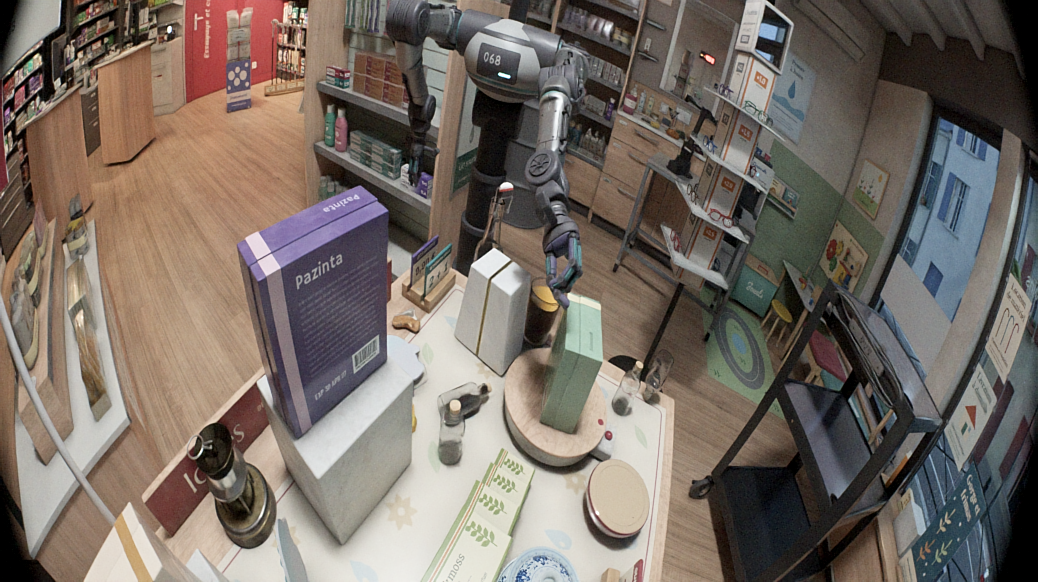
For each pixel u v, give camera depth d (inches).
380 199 82.38
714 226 53.15
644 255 122.40
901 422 18.06
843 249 87.46
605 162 116.46
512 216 110.07
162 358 42.05
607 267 108.79
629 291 102.30
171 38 100.26
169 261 57.71
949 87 26.53
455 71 50.83
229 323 54.97
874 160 71.92
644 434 25.37
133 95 70.79
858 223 79.93
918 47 39.66
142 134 83.27
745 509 46.66
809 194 100.36
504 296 23.52
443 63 63.09
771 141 102.31
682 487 57.71
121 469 16.68
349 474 13.41
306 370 11.51
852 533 32.35
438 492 18.72
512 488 17.20
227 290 60.17
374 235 12.66
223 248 68.06
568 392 20.24
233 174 91.96
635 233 114.87
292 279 9.72
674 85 111.77
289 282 9.63
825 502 27.09
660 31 107.13
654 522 20.02
